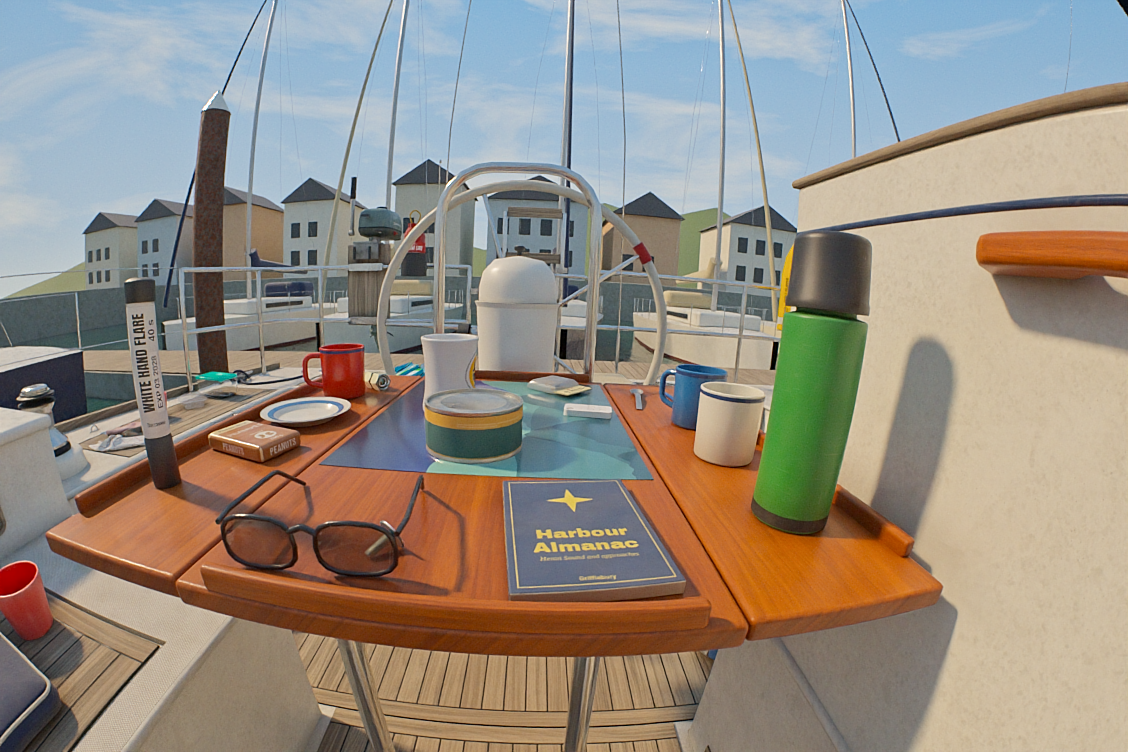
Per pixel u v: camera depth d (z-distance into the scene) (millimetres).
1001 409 239
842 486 443
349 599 227
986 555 237
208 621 495
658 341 1253
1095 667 110
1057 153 160
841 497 391
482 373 931
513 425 498
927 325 322
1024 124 183
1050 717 130
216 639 473
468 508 380
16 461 489
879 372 391
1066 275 162
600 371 6639
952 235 282
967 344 275
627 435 601
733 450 491
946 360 300
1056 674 141
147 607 479
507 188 1138
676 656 1017
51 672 284
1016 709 163
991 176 228
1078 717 105
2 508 437
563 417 674
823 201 477
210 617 504
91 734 242
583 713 355
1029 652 172
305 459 454
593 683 347
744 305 2323
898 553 300
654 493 427
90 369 5199
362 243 2169
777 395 352
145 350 312
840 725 359
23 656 249
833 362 307
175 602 511
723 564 306
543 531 328
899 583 263
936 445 308
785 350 340
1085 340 163
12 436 477
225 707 463
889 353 376
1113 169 115
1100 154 122
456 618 231
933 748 226
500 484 433
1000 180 220
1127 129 90
